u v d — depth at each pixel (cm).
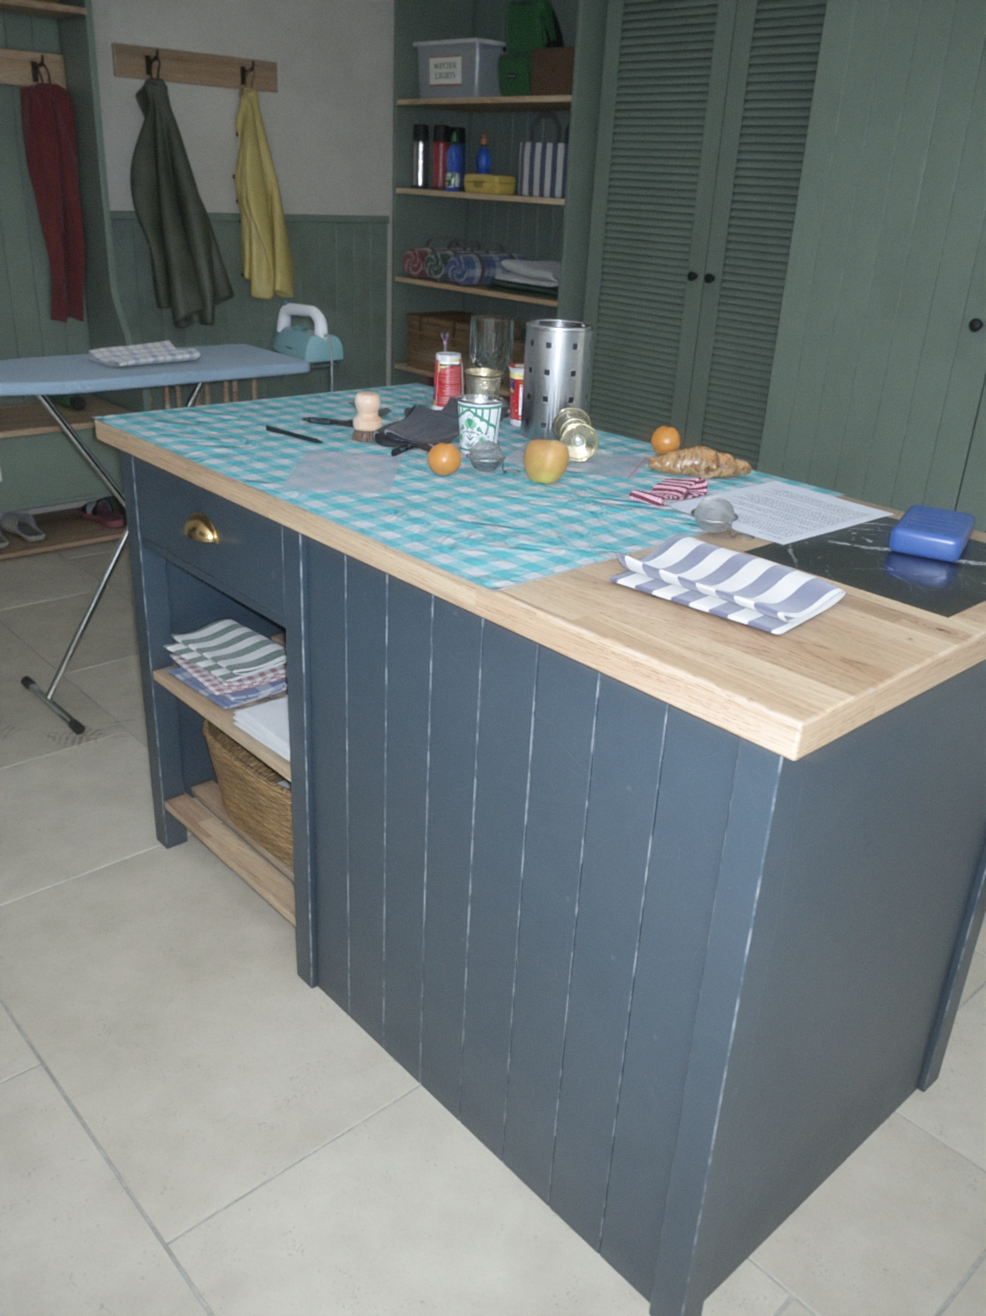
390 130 482.0
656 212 398.8
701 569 128.8
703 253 386.7
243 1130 163.9
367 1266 144.5
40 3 351.1
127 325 400.1
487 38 483.8
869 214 297.7
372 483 163.5
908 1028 163.2
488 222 510.7
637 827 121.4
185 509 184.6
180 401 442.3
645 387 421.4
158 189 406.3
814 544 145.5
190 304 415.0
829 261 309.6
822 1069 143.1
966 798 146.0
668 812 117.2
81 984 191.2
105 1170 156.3
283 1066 175.9
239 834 217.7
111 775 256.3
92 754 264.9
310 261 475.5
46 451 382.8
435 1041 166.6
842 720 101.7
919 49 277.6
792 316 322.5
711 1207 129.1
